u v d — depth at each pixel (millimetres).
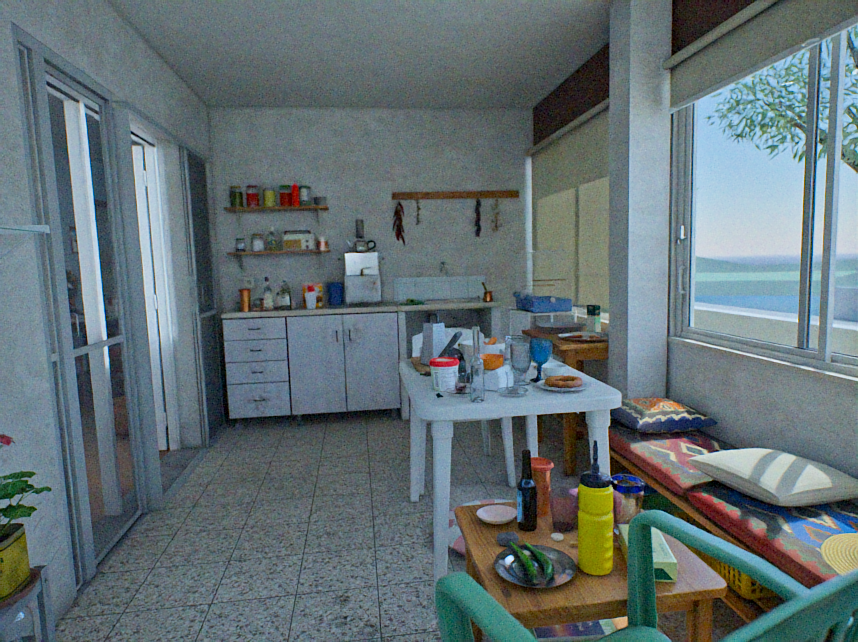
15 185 1861
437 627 1898
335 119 4576
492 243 4857
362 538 2528
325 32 3093
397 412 4630
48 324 2103
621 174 2800
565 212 4062
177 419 3789
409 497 2952
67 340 2151
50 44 2123
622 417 2538
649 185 2741
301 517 2757
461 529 1652
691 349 2661
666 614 1929
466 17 2958
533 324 4983
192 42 3174
